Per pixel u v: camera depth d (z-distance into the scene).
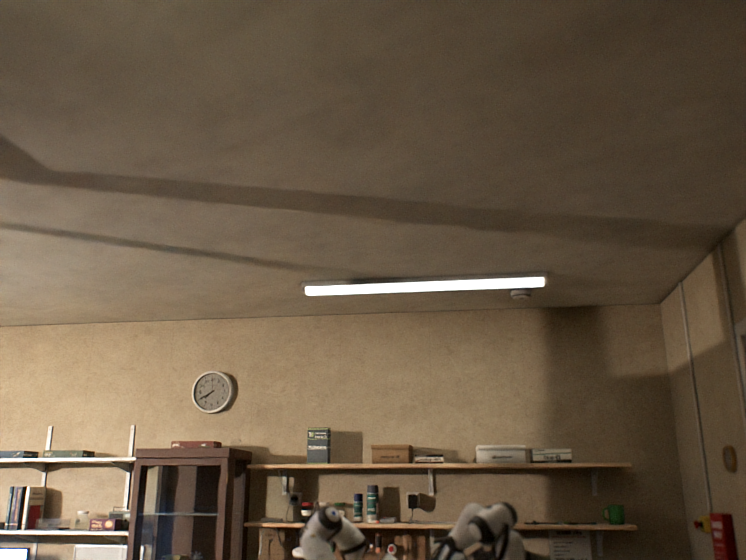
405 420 3.981
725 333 2.970
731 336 2.871
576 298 3.848
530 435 3.860
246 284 3.593
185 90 1.852
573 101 1.903
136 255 3.152
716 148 2.163
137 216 2.704
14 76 1.791
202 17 1.567
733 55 1.701
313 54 1.699
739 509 2.892
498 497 3.793
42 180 2.391
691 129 2.049
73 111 1.956
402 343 4.111
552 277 3.470
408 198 2.535
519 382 3.950
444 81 1.810
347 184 2.420
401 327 4.139
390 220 2.741
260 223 2.773
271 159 2.238
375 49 1.680
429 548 3.770
